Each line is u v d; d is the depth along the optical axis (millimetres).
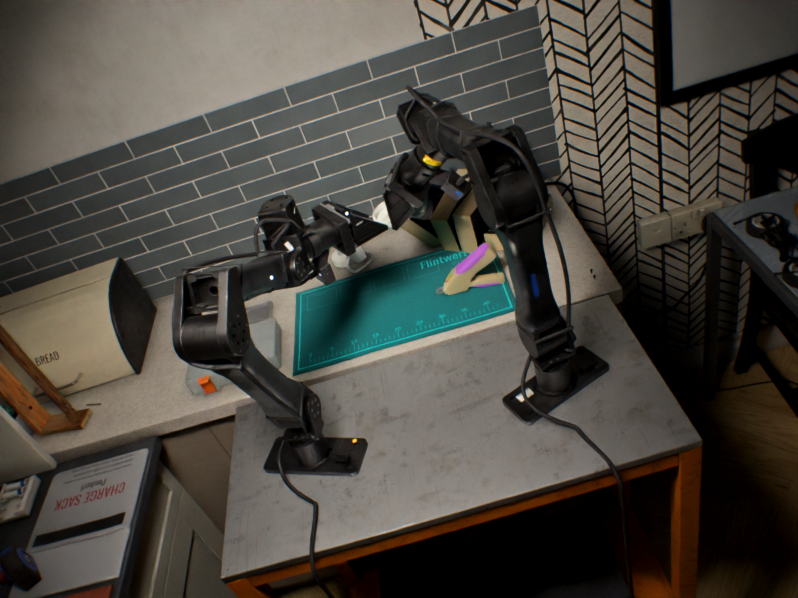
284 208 1091
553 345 1048
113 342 1492
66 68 1378
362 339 1393
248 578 1027
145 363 1556
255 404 1305
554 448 1028
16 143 1464
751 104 1620
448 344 1282
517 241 923
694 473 1016
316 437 1084
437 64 1467
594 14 1440
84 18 1322
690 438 972
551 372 1072
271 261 1027
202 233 1662
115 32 1347
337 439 1158
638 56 1511
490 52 1464
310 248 1159
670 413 1016
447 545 1944
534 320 1010
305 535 1033
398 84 1485
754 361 2158
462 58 1465
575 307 1261
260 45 1399
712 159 1706
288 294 1610
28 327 1518
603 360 1125
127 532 1186
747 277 1978
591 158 1664
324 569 1838
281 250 1120
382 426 1165
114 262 1603
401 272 1543
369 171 1611
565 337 1048
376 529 1005
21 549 1159
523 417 1080
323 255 1204
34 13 1304
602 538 1511
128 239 1647
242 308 888
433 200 1570
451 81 1495
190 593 1387
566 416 1069
